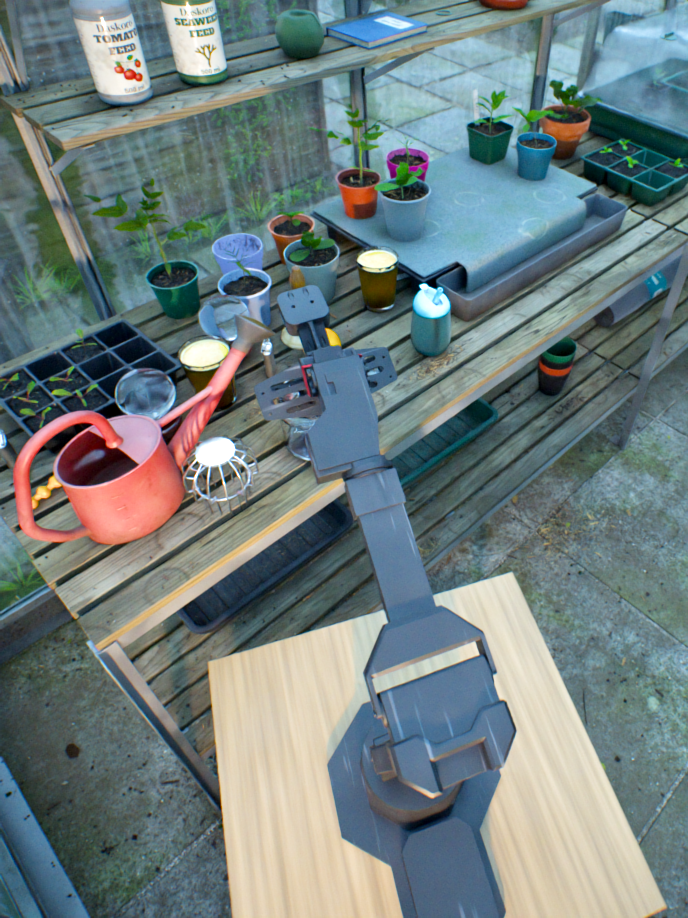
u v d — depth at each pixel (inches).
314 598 54.98
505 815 33.89
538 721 37.23
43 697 58.94
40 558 35.64
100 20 34.82
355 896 31.23
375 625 40.77
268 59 44.44
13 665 60.78
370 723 36.41
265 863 31.97
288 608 54.52
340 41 47.67
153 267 49.37
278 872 31.74
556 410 71.83
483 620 41.34
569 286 55.88
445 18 52.72
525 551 72.00
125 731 57.30
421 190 53.86
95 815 52.82
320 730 36.34
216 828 52.60
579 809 34.24
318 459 23.93
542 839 33.22
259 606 54.24
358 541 59.04
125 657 34.49
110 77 36.77
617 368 77.16
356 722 36.41
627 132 74.51
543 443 68.36
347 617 53.94
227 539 37.03
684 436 85.37
